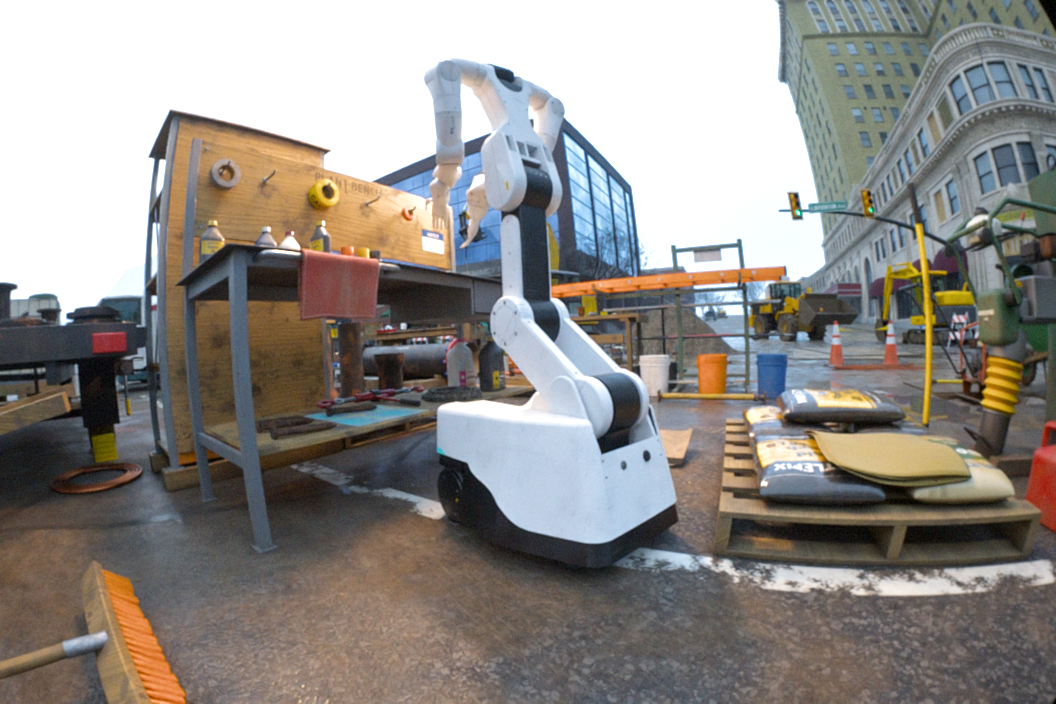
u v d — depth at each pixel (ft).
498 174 3.679
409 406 5.796
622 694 1.512
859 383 8.947
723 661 1.513
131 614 1.785
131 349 4.571
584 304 47.291
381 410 5.514
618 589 2.491
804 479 2.291
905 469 1.710
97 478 5.001
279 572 2.988
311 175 5.920
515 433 3.125
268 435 4.056
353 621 2.379
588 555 2.578
